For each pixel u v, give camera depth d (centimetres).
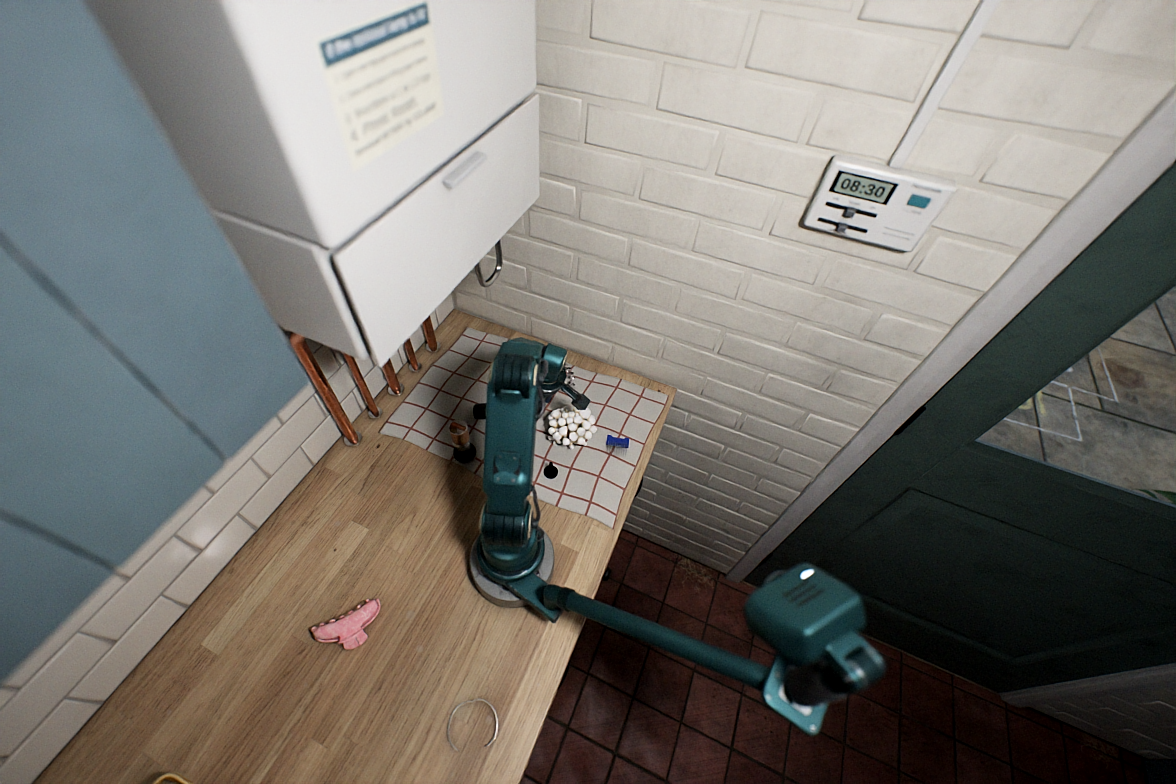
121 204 28.2
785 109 68.2
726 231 84.7
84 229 27.1
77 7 23.8
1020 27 53.5
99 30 24.8
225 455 41.1
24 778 67.9
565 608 71.1
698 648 58.5
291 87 37.3
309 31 37.0
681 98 72.6
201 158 44.8
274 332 41.3
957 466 100.2
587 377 118.7
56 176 25.2
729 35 64.9
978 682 159.4
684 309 100.7
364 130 45.1
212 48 34.9
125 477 34.0
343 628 79.5
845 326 88.3
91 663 71.1
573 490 100.1
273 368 42.5
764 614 44.7
